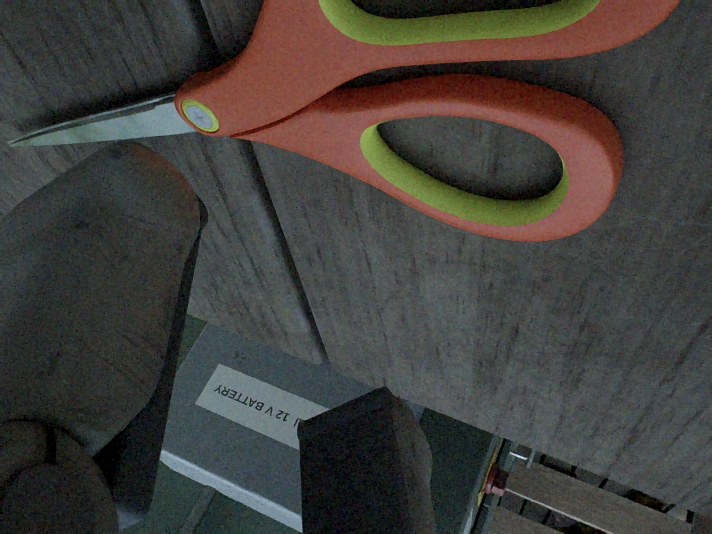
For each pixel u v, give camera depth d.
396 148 0.134
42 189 0.061
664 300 0.137
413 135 0.129
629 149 0.108
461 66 0.109
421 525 0.080
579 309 0.153
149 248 0.056
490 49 0.095
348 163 0.133
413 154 0.133
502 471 1.049
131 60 0.149
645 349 0.155
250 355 0.864
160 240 0.057
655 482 0.217
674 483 0.211
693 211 0.113
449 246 0.155
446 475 0.879
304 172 0.156
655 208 0.117
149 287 0.053
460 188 0.136
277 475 0.775
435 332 0.197
